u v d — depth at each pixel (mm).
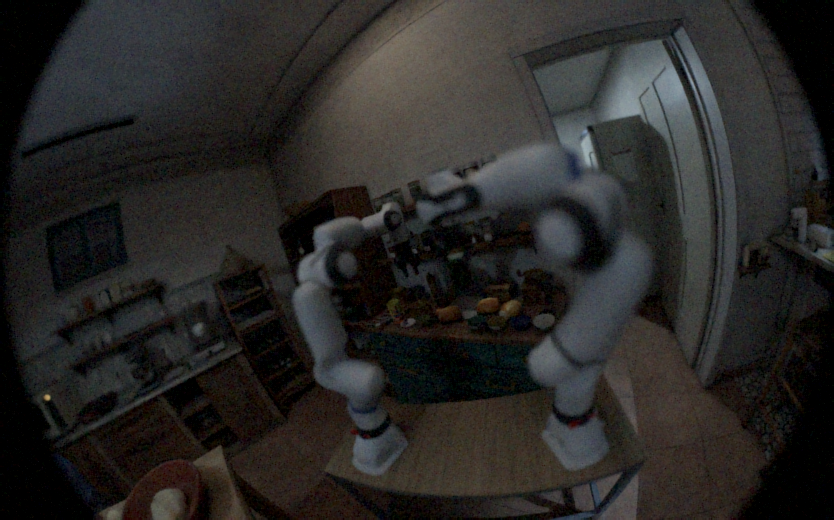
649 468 402
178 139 1270
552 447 422
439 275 1441
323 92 1541
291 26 900
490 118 976
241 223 2066
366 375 522
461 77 971
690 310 827
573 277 974
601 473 277
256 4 598
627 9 365
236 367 1367
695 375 628
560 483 311
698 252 731
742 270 347
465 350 947
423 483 443
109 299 752
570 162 284
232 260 1657
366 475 496
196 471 265
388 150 1371
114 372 657
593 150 1565
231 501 253
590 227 220
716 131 364
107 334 668
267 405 1474
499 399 698
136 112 653
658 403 686
